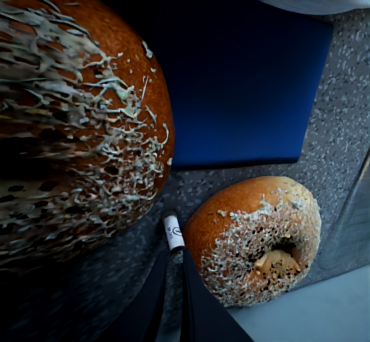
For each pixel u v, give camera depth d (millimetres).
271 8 143
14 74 73
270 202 166
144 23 112
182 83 133
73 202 93
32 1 75
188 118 142
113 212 101
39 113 77
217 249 152
